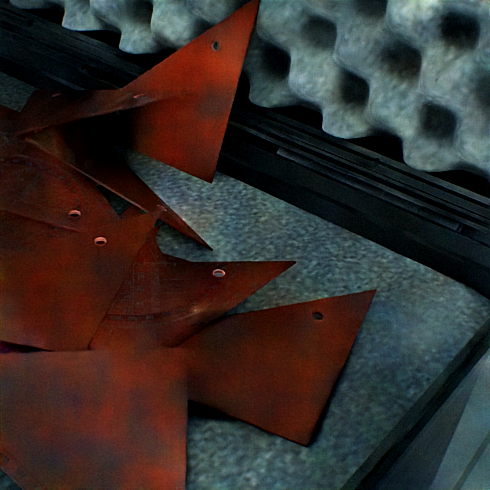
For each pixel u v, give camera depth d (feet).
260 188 1.680
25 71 1.965
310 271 1.468
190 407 1.174
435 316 1.399
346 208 1.582
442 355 1.319
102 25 1.923
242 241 1.524
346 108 1.616
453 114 1.506
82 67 1.915
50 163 1.532
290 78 1.618
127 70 1.871
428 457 1.423
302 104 1.697
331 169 1.624
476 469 1.702
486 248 1.453
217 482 1.072
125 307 1.263
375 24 1.513
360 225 1.572
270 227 1.571
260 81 1.699
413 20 1.425
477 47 1.417
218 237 1.527
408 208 1.545
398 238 1.534
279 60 1.699
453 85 1.433
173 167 1.718
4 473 1.051
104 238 1.374
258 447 1.127
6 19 2.043
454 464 1.707
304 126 1.670
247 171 1.684
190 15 1.746
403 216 1.527
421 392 1.246
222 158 1.710
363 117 1.595
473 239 1.467
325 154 1.645
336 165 1.619
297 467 1.105
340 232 1.580
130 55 1.873
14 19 2.032
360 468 1.066
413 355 1.313
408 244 1.526
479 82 1.451
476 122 1.452
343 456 1.129
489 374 1.942
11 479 1.044
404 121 1.533
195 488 1.061
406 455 1.091
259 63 1.700
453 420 1.463
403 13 1.428
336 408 1.201
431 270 1.508
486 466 1.711
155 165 1.717
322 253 1.517
